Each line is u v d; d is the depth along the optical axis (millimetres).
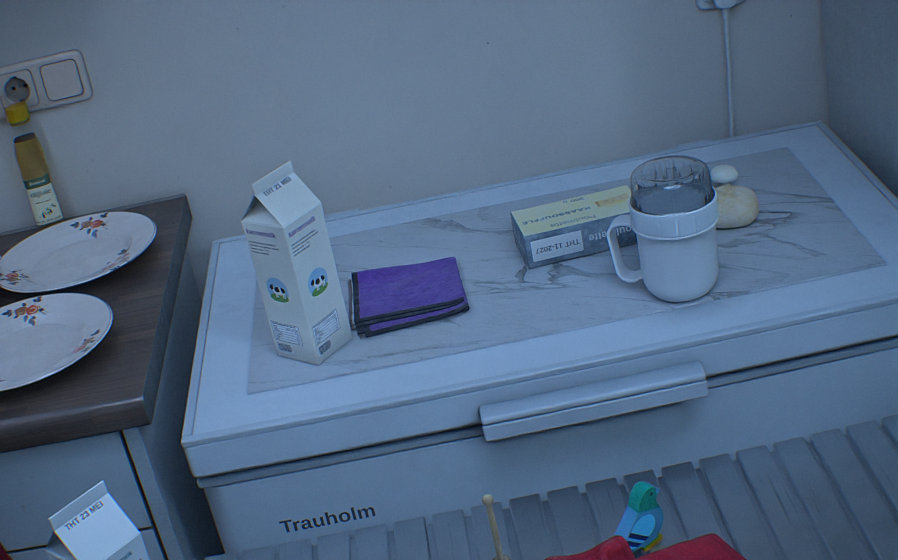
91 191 2044
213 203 2072
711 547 1357
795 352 1545
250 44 1968
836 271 1603
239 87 1995
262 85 1997
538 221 1760
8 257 1914
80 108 1985
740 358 1542
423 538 1478
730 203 1736
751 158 1938
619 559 1364
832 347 1548
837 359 1571
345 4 1955
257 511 1587
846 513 1399
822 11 2003
